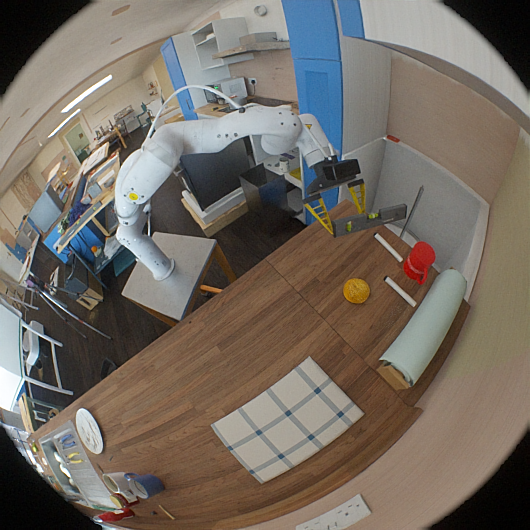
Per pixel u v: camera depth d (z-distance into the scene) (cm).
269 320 55.5
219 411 43.3
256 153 170.4
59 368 135.8
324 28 42.5
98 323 166.0
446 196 97.5
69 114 268.2
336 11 31.2
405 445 22.3
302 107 94.1
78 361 142.0
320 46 53.2
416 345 36.4
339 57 53.0
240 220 206.1
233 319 57.1
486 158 54.3
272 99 168.1
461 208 90.2
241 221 205.1
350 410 38.3
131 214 54.1
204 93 192.8
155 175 37.0
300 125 36.9
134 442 36.5
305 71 72.4
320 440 35.2
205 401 45.1
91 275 179.5
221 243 194.0
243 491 28.3
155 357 53.1
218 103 185.5
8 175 131.5
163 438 38.4
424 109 73.6
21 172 267.8
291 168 164.9
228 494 27.6
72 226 131.3
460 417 15.0
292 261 64.2
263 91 178.3
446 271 46.3
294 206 191.7
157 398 45.8
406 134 99.1
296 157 173.9
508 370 10.4
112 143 571.2
